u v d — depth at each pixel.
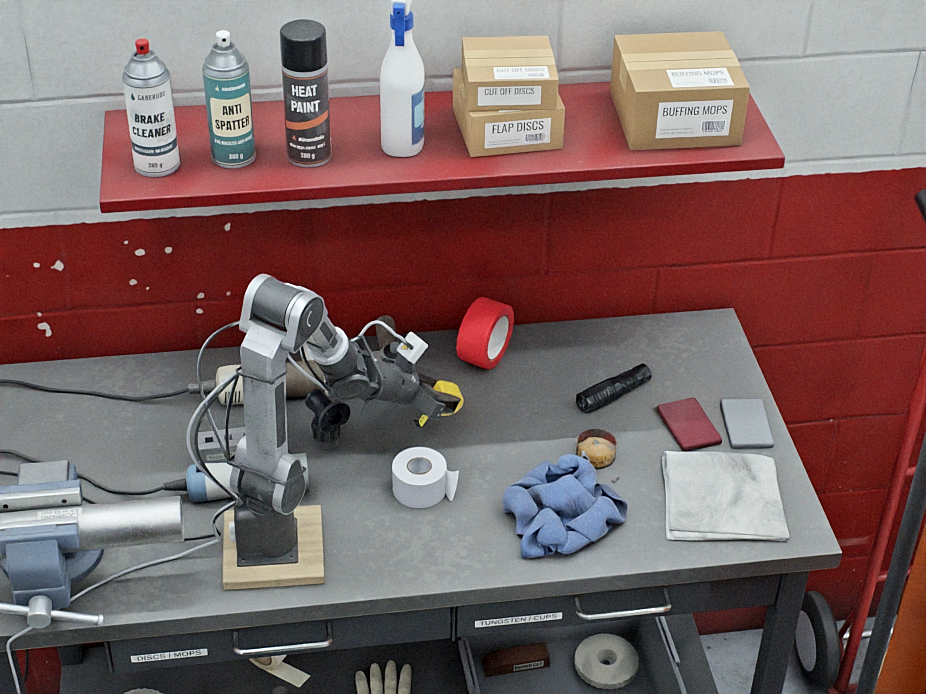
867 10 2.483
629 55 2.351
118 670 2.361
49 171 2.445
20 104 2.366
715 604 2.472
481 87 2.250
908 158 2.677
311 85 2.195
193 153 2.300
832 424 3.051
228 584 2.271
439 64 2.430
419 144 2.303
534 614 2.423
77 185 2.468
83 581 2.287
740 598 2.472
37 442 2.513
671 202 2.661
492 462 2.499
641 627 3.099
